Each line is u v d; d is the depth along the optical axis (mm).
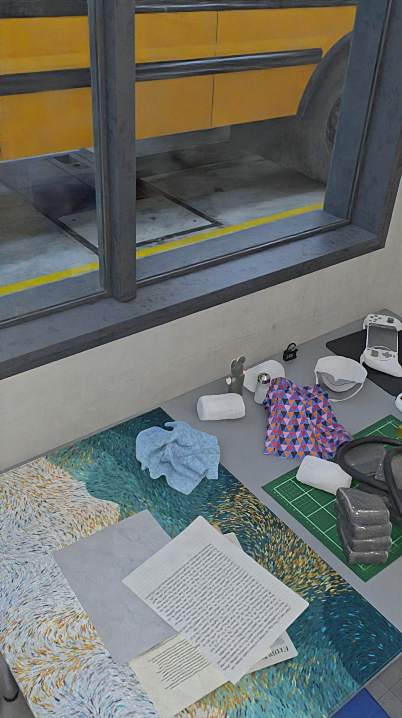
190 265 1647
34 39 3215
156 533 1292
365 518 1209
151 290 1548
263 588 1196
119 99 1240
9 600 1153
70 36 3318
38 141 3484
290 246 1799
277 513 1356
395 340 1891
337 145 1910
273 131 4684
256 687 1045
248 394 1691
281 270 1681
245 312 1711
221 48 3912
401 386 1750
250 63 4086
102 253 1463
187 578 1203
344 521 1253
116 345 1480
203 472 1408
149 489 1393
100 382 1506
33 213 4482
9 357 1289
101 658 1072
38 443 1478
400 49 1650
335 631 1135
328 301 1929
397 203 1903
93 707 1006
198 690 1031
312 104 4682
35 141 3474
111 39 1186
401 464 1419
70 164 5393
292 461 1489
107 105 1269
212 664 1068
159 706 1010
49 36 3253
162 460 1450
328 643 1116
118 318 1433
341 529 1296
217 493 1393
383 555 1246
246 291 1653
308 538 1305
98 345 1430
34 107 3382
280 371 1718
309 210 4792
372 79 1730
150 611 1143
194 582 1196
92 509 1338
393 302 2172
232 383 1639
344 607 1176
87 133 3642
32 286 3620
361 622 1153
